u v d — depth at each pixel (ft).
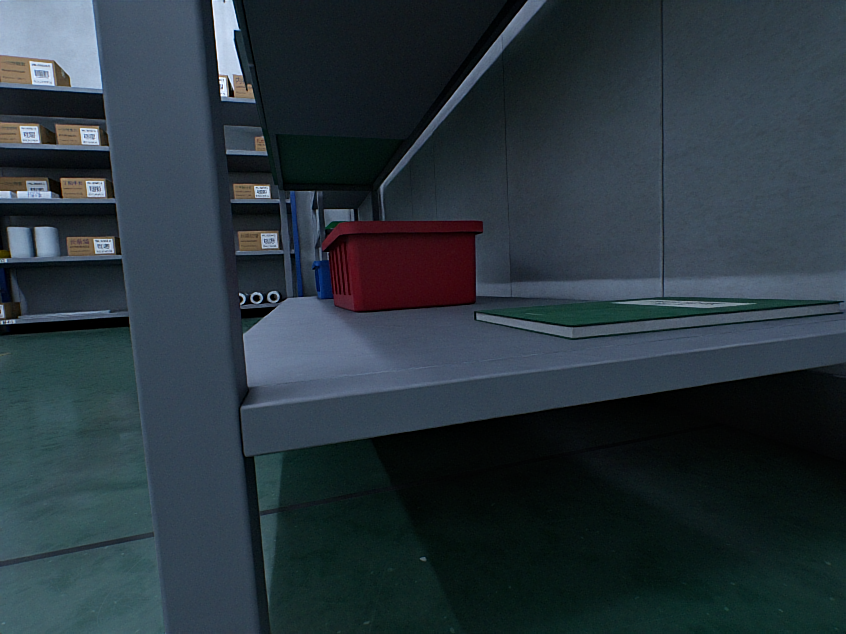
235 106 11.754
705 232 2.038
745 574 1.033
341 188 8.681
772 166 1.734
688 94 2.068
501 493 1.486
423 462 1.776
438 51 3.046
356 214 12.323
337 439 0.673
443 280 2.784
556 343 1.046
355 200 11.044
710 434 1.906
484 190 4.324
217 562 0.634
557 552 1.154
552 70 3.088
